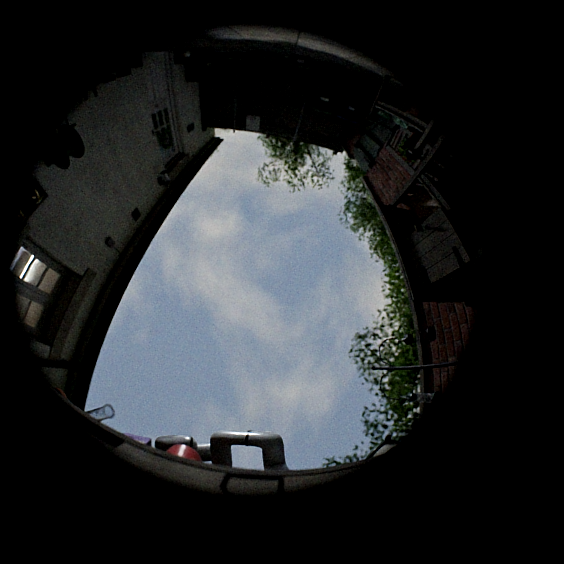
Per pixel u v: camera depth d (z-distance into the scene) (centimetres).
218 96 276.8
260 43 120.5
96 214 147.9
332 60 131.7
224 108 301.2
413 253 88.5
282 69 216.4
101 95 93.7
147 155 203.7
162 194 273.1
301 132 321.1
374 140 199.6
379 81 143.4
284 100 269.9
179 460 20.6
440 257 66.8
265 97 270.9
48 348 94.4
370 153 212.4
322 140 325.4
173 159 288.6
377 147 190.6
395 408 117.5
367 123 214.7
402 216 117.2
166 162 274.5
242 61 211.5
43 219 87.1
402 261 94.3
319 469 21.2
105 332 157.8
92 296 159.1
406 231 99.3
